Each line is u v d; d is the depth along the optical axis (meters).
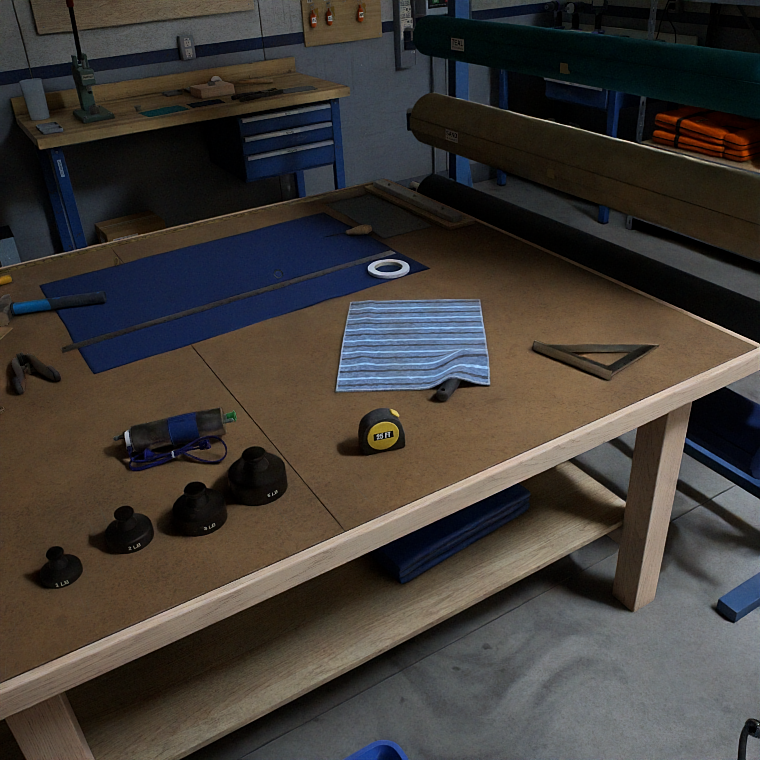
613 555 2.184
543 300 1.842
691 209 1.771
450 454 1.336
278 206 2.559
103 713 1.514
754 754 1.645
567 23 4.919
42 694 0.991
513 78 5.061
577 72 1.986
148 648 1.052
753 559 2.140
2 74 3.538
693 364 1.553
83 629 1.037
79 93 3.456
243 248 2.239
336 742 1.726
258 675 1.577
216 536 1.185
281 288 1.979
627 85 1.865
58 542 1.190
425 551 1.773
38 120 3.485
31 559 1.160
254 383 1.576
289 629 1.677
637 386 1.493
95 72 3.743
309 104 3.751
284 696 1.530
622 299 1.826
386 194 2.573
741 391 2.877
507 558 1.829
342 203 2.547
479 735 1.723
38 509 1.262
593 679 1.834
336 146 3.918
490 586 1.755
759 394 2.853
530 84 5.154
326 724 1.767
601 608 2.020
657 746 1.676
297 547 1.156
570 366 1.571
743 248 1.703
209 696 1.538
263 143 3.693
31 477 1.338
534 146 2.189
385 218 2.399
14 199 3.796
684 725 1.715
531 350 1.636
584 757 1.664
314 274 2.041
